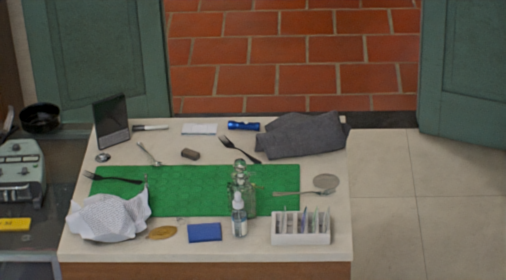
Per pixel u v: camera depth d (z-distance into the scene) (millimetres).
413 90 4625
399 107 4516
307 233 2366
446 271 3632
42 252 2412
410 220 3876
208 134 2764
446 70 4141
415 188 4036
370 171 4141
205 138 2752
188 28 5195
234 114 4528
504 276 3593
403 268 3658
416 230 3826
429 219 3875
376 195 4012
